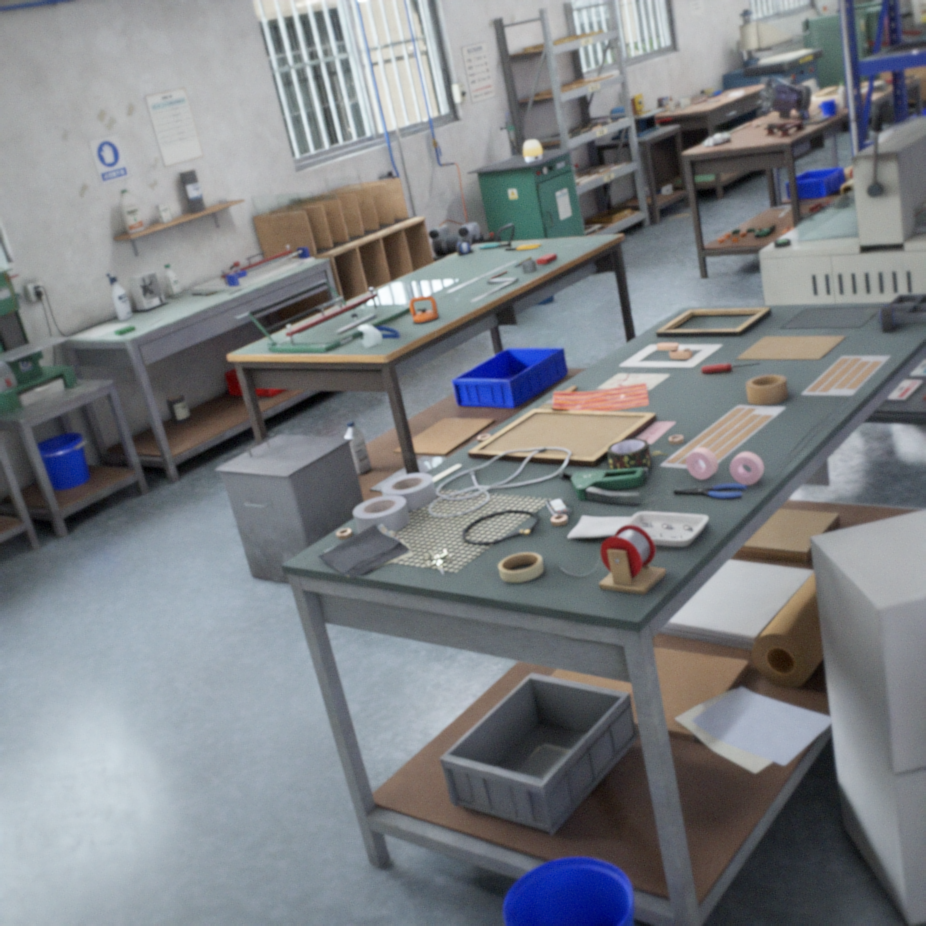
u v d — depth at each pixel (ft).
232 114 23.821
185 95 22.890
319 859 10.257
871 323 11.741
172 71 22.641
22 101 20.290
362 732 12.007
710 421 10.112
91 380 20.166
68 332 21.231
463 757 9.623
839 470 15.586
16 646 15.668
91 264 21.515
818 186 29.083
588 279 28.975
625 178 35.452
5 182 20.135
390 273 25.659
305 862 10.258
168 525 18.797
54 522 19.198
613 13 31.722
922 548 7.991
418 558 8.695
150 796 11.703
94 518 19.836
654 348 12.427
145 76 22.178
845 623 8.124
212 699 13.269
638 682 7.399
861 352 10.987
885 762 7.953
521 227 28.932
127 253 22.094
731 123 39.372
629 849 8.734
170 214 22.409
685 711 10.098
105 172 21.619
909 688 7.617
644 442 9.482
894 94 18.362
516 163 28.685
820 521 12.750
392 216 25.334
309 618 9.186
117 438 22.156
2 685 14.670
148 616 15.708
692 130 38.199
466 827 9.355
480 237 26.657
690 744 9.771
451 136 29.121
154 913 10.032
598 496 8.955
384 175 27.175
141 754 12.478
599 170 32.526
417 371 24.310
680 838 7.810
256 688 13.300
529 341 24.721
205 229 23.463
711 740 9.726
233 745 12.275
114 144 21.732
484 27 29.873
